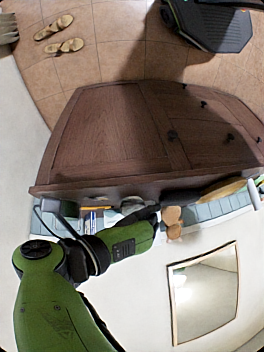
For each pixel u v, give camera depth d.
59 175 0.302
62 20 0.203
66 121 0.424
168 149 0.338
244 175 0.342
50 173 0.306
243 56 0.354
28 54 0.315
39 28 0.188
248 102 0.751
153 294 0.429
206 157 0.325
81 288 0.438
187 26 0.217
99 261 0.119
